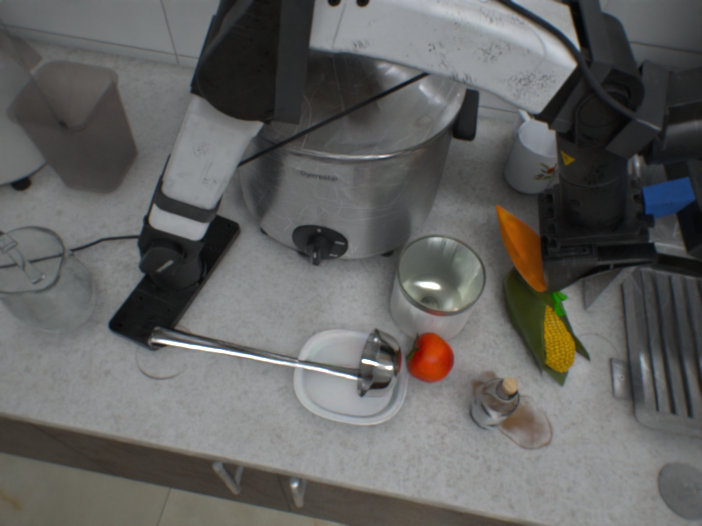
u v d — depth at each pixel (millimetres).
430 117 559
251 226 737
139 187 762
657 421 593
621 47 373
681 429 599
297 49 340
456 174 810
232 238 712
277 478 860
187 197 510
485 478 577
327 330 641
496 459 588
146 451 869
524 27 353
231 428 590
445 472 578
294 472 572
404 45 360
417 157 563
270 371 627
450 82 591
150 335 599
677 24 700
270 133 539
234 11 337
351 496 873
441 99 574
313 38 348
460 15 342
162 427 586
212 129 430
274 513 1340
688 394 617
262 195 635
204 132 435
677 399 610
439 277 683
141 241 562
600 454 598
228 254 710
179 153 462
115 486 1352
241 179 674
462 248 632
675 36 714
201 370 623
